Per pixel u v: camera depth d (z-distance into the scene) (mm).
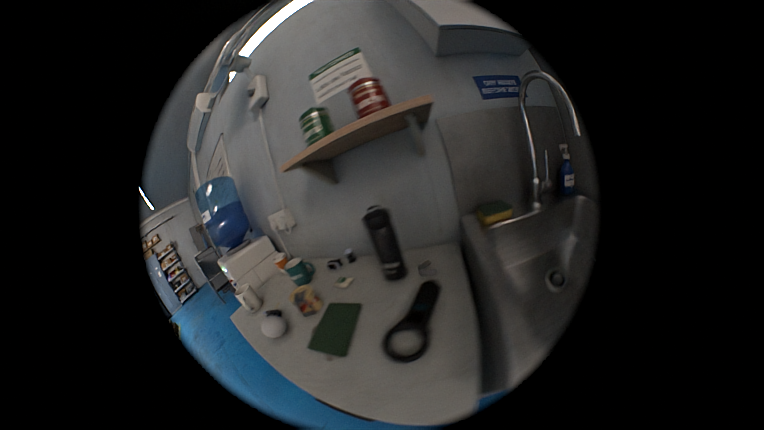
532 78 87
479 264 234
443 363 129
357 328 260
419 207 443
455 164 358
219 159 735
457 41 163
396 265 351
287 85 409
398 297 317
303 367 166
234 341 714
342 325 267
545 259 212
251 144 574
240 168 671
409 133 375
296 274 451
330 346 214
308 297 326
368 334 238
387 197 464
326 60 337
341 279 439
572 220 159
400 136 386
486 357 110
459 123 313
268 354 188
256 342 220
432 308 232
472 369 93
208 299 1540
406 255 472
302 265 475
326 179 442
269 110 474
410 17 167
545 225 223
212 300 1512
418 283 337
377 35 259
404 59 284
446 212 421
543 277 178
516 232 269
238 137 596
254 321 306
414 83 311
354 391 114
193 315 902
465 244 368
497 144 292
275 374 474
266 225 747
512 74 175
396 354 178
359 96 261
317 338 238
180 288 1383
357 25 247
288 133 487
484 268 203
